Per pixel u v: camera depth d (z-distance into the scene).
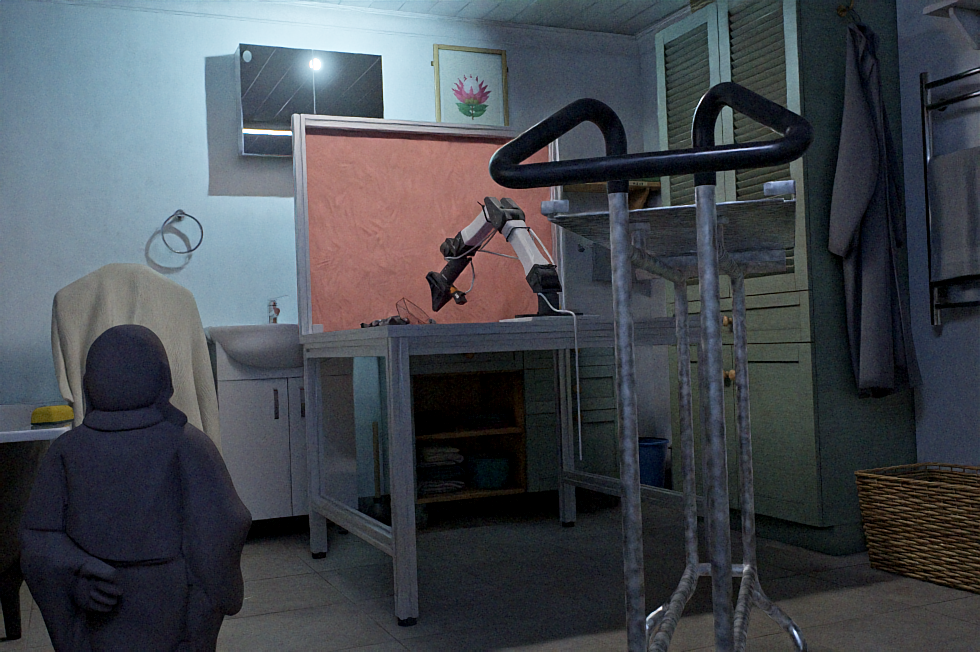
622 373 1.280
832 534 3.188
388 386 2.597
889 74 3.330
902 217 3.335
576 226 1.463
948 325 3.198
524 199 3.882
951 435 3.200
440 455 4.005
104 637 1.808
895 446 3.292
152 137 3.913
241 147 3.954
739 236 1.706
